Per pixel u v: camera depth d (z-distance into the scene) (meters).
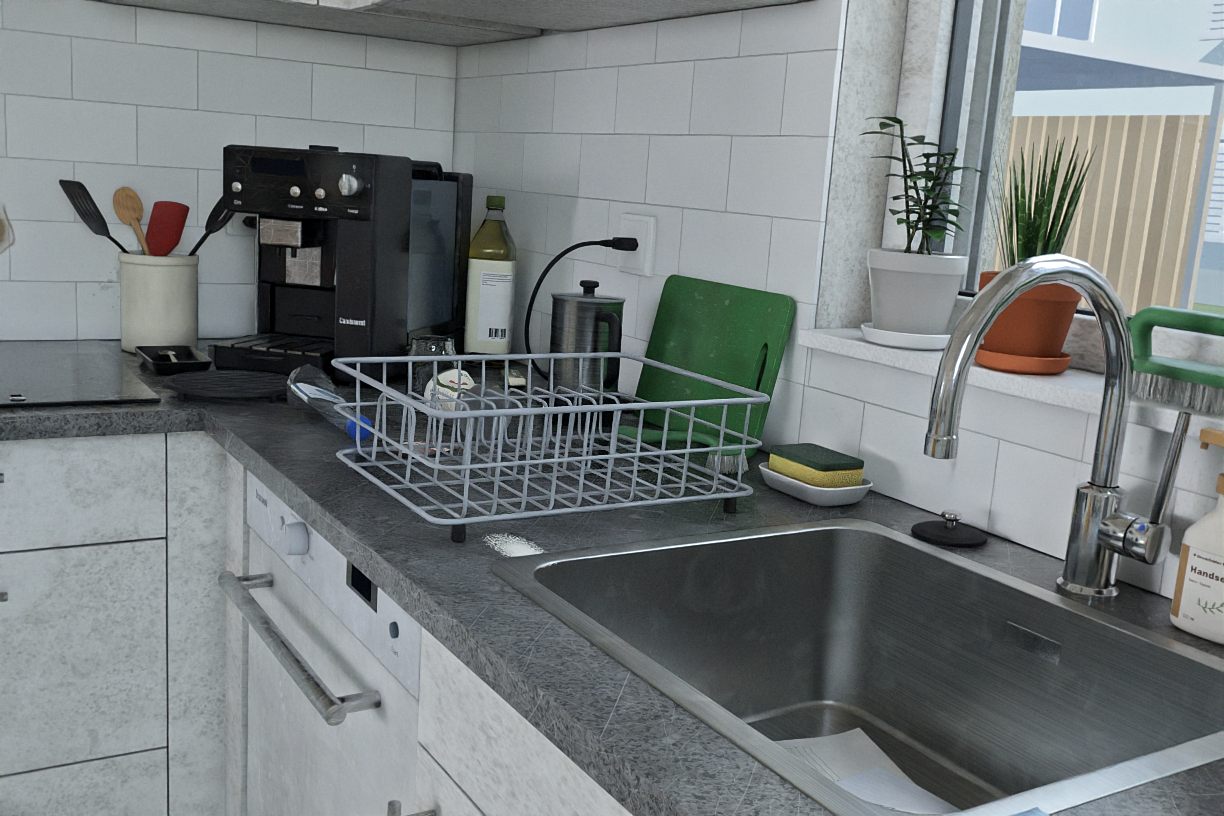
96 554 1.593
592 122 1.892
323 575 1.319
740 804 0.668
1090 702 1.008
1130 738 0.976
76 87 1.980
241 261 2.175
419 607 0.974
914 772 1.118
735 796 0.677
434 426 1.366
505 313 2.055
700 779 0.693
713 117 1.622
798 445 1.387
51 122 1.972
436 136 2.319
